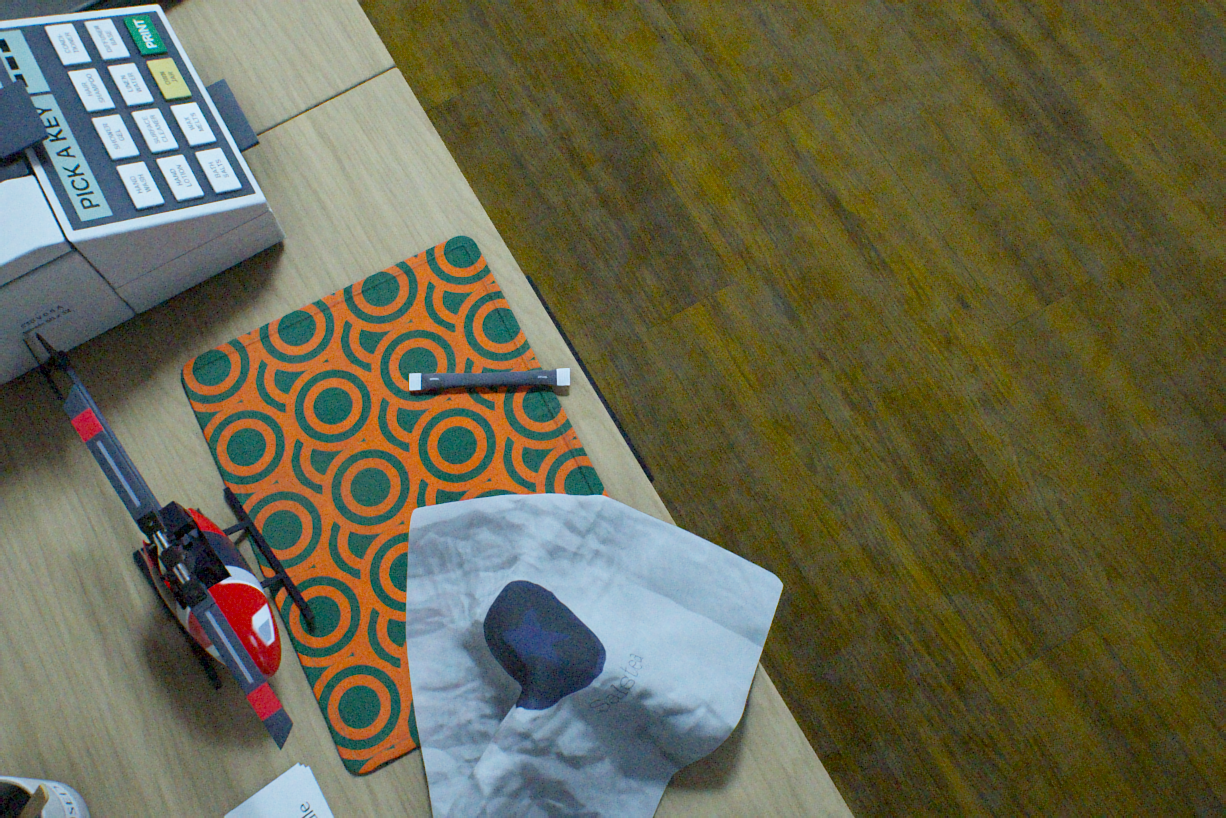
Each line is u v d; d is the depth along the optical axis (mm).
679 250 1918
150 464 890
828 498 1794
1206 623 1729
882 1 2047
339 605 854
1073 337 1861
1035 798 1663
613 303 1893
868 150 1964
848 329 1873
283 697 838
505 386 900
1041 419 1823
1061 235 1913
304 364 908
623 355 1867
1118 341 1858
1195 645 1720
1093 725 1690
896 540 1773
